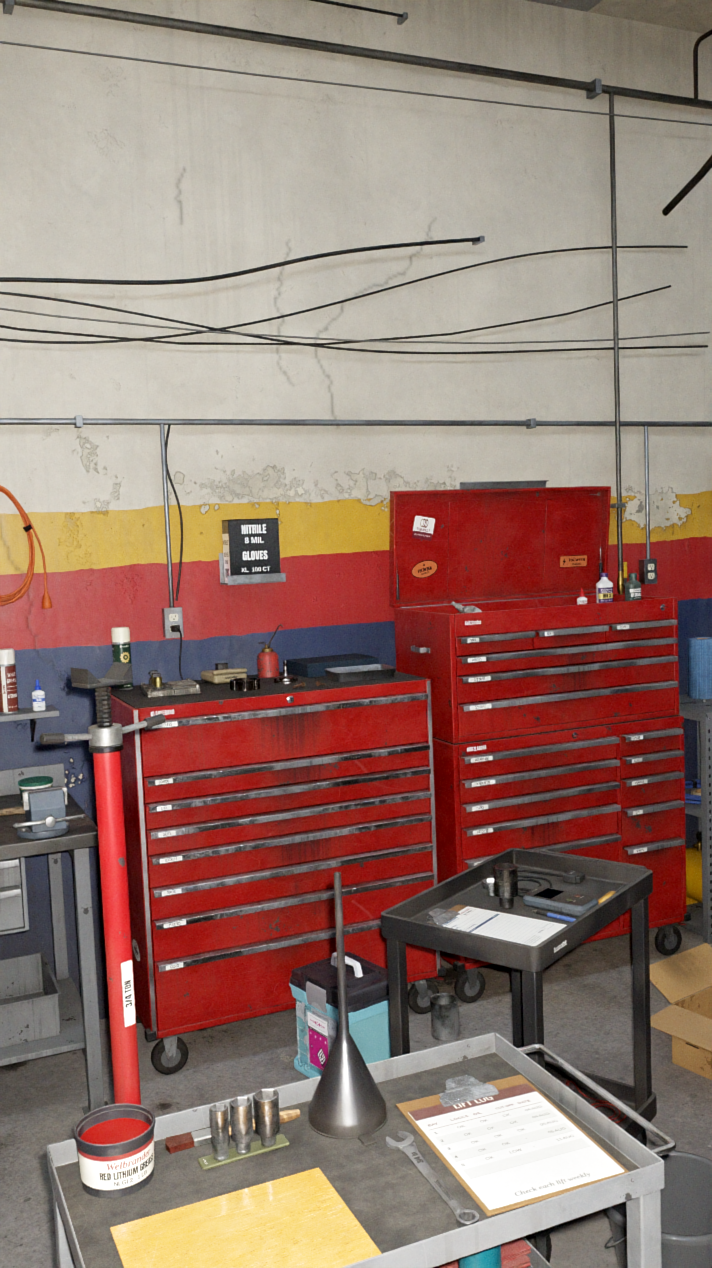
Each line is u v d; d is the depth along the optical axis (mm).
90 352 3961
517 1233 1452
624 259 4868
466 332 4537
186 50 4031
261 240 4192
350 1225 1481
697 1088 3456
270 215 4200
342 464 4386
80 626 4010
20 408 3876
